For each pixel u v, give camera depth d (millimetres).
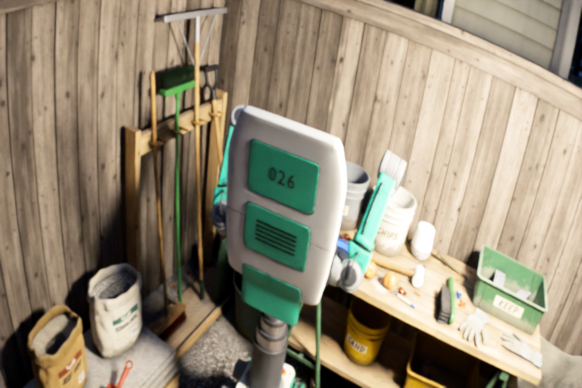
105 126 2070
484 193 2295
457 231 2428
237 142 1491
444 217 2446
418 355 2459
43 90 1629
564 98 1929
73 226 2014
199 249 2837
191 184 2993
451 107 2270
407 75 2344
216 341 2722
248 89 2842
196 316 2829
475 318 1957
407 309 1977
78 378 1785
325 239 1506
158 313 2792
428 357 2435
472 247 2404
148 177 2525
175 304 2711
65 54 1695
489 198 2286
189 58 2587
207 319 2787
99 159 2088
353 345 2338
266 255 1621
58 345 1720
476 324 1921
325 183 1424
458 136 2291
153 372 2096
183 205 2966
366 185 2341
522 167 2152
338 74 2533
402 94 2386
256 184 1523
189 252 3198
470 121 2238
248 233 1614
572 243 2092
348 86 2524
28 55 1498
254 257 1650
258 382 1914
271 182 1497
